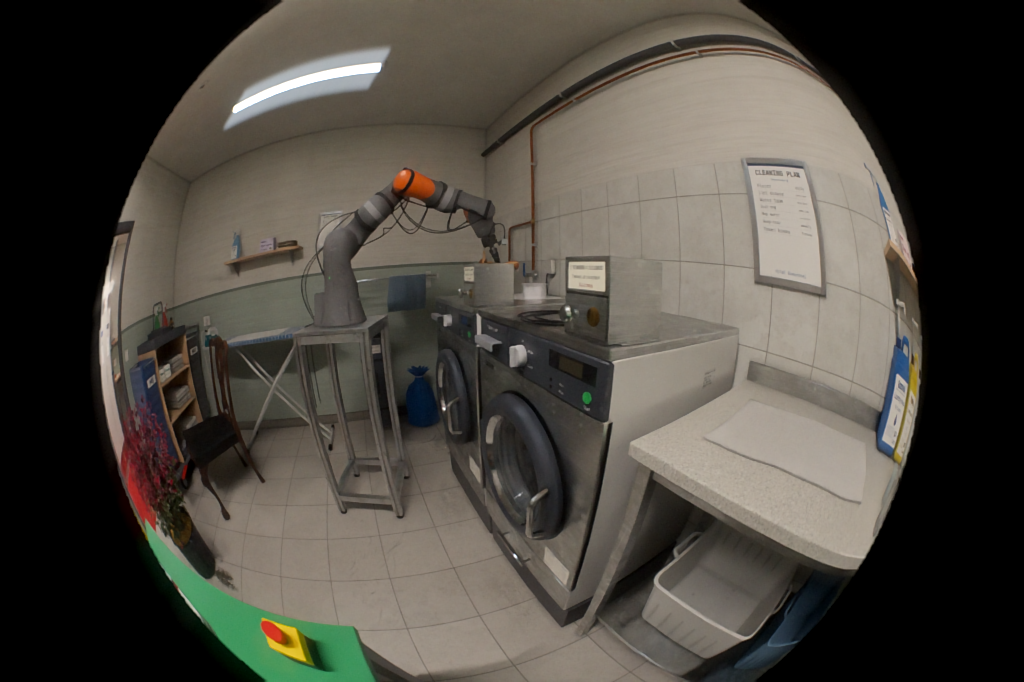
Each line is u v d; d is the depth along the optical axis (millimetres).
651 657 379
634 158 1074
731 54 320
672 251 1014
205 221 1321
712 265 861
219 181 1276
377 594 843
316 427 1195
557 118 1473
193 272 1373
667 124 851
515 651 633
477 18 744
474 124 2267
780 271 604
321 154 1809
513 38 973
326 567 903
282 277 1934
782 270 596
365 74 1114
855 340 333
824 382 471
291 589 660
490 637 706
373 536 1204
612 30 756
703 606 517
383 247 2289
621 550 547
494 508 1133
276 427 2091
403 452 1691
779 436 412
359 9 357
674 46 542
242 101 567
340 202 2027
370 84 1266
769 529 223
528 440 704
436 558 1131
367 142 1972
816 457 290
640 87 879
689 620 393
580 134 1339
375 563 1027
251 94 582
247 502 1093
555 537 714
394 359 2523
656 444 489
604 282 508
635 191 1114
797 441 370
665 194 978
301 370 1135
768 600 289
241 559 631
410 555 1126
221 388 1213
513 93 1704
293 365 2116
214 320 1629
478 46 1051
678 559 602
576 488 618
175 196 720
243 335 1702
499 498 945
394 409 1625
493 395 998
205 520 676
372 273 2296
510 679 480
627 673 417
